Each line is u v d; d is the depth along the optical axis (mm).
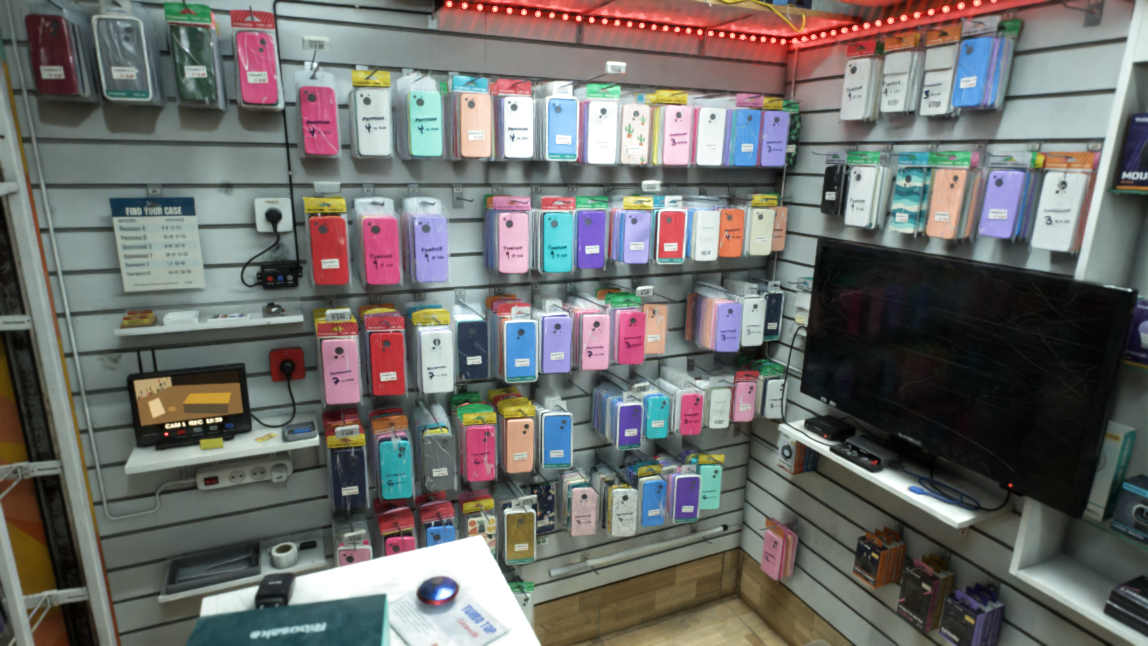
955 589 1791
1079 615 1500
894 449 1826
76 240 1498
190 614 1815
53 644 1687
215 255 1623
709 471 2272
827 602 2240
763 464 2505
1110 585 1417
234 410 1636
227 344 1685
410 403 1931
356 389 1642
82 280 1522
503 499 2034
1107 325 1213
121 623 1745
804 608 2349
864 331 1730
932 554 1813
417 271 1642
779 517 2429
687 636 2483
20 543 1600
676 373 2189
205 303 1646
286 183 1650
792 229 2233
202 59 1340
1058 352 1295
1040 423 1339
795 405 2302
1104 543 1448
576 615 2399
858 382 1764
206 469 1719
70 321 1527
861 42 1906
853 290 1751
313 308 1751
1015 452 1391
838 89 1999
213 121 1552
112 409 1612
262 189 1631
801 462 2168
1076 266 1441
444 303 1899
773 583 2496
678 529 2506
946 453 1542
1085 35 1385
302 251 1705
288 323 1734
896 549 1890
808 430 2030
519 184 1917
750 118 1931
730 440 2505
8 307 1473
